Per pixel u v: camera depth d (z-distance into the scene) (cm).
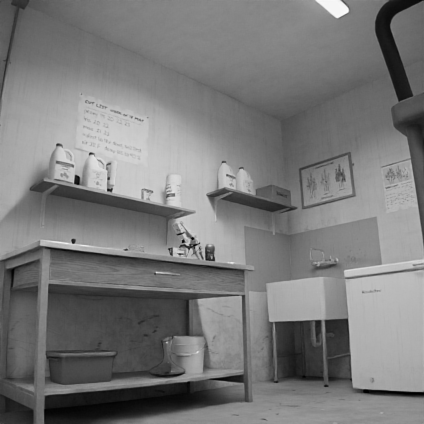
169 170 347.6
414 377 252.5
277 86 402.9
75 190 266.4
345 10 290.3
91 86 312.2
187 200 354.1
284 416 221.7
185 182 356.8
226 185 366.1
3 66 267.3
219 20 311.2
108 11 298.0
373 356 275.8
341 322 377.3
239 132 419.1
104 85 320.5
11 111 265.8
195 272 259.5
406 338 261.3
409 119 58.3
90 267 213.2
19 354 238.6
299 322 411.1
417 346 255.0
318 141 429.4
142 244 314.9
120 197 282.7
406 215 348.3
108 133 313.9
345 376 364.3
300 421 208.1
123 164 318.0
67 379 210.5
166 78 366.7
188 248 272.5
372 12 299.9
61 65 297.9
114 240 299.4
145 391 289.9
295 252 428.7
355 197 387.9
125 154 320.5
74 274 206.5
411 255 339.5
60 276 201.3
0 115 257.6
